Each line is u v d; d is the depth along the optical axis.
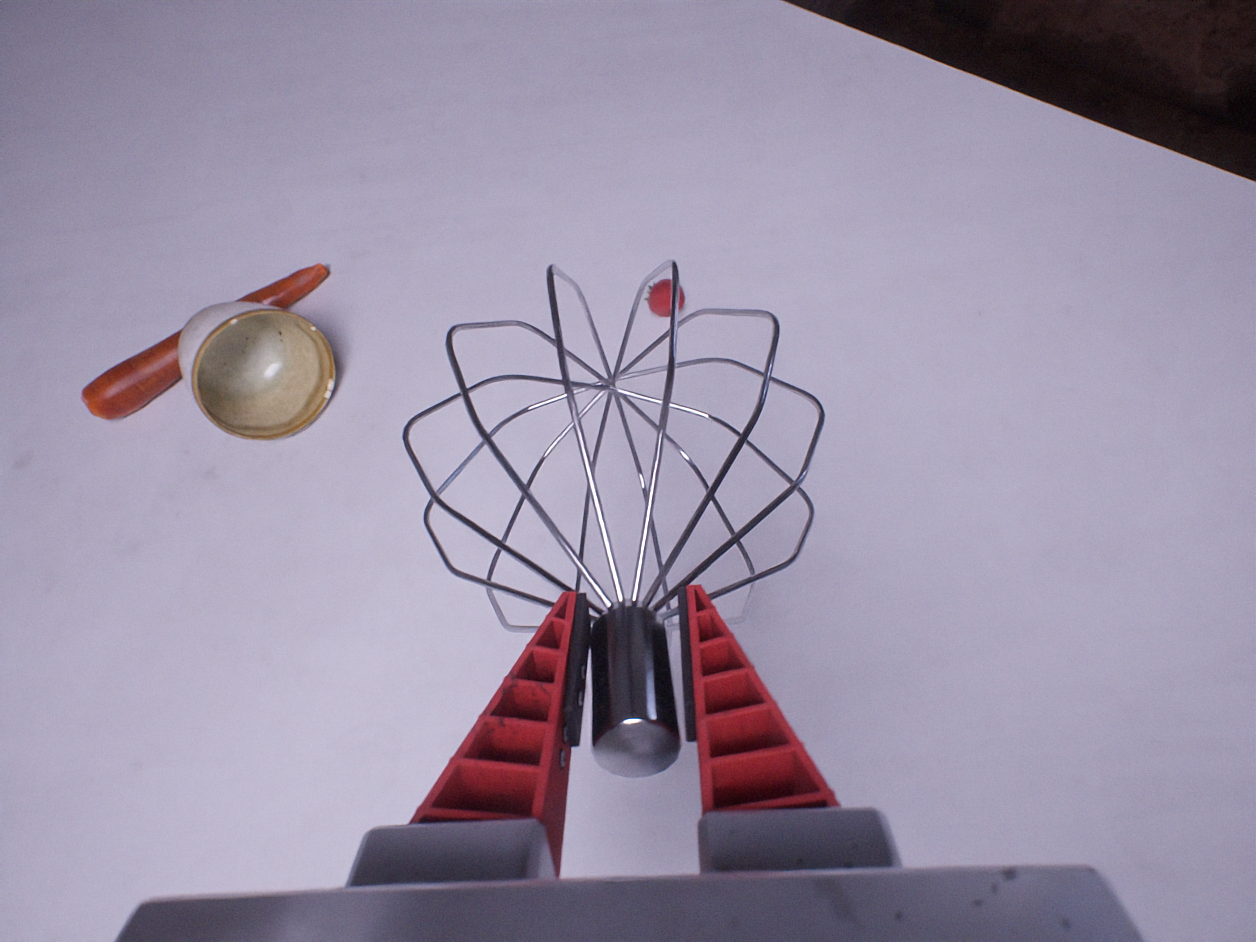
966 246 0.486
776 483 0.445
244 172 0.563
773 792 0.120
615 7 0.585
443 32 0.593
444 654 0.429
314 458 0.478
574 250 0.513
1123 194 0.488
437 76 0.578
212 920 0.082
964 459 0.439
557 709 0.127
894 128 0.523
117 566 0.466
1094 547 0.416
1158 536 0.415
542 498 0.455
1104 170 0.495
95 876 0.407
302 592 0.449
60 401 0.510
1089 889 0.078
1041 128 0.511
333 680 0.430
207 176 0.565
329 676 0.431
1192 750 0.379
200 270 0.537
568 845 0.390
